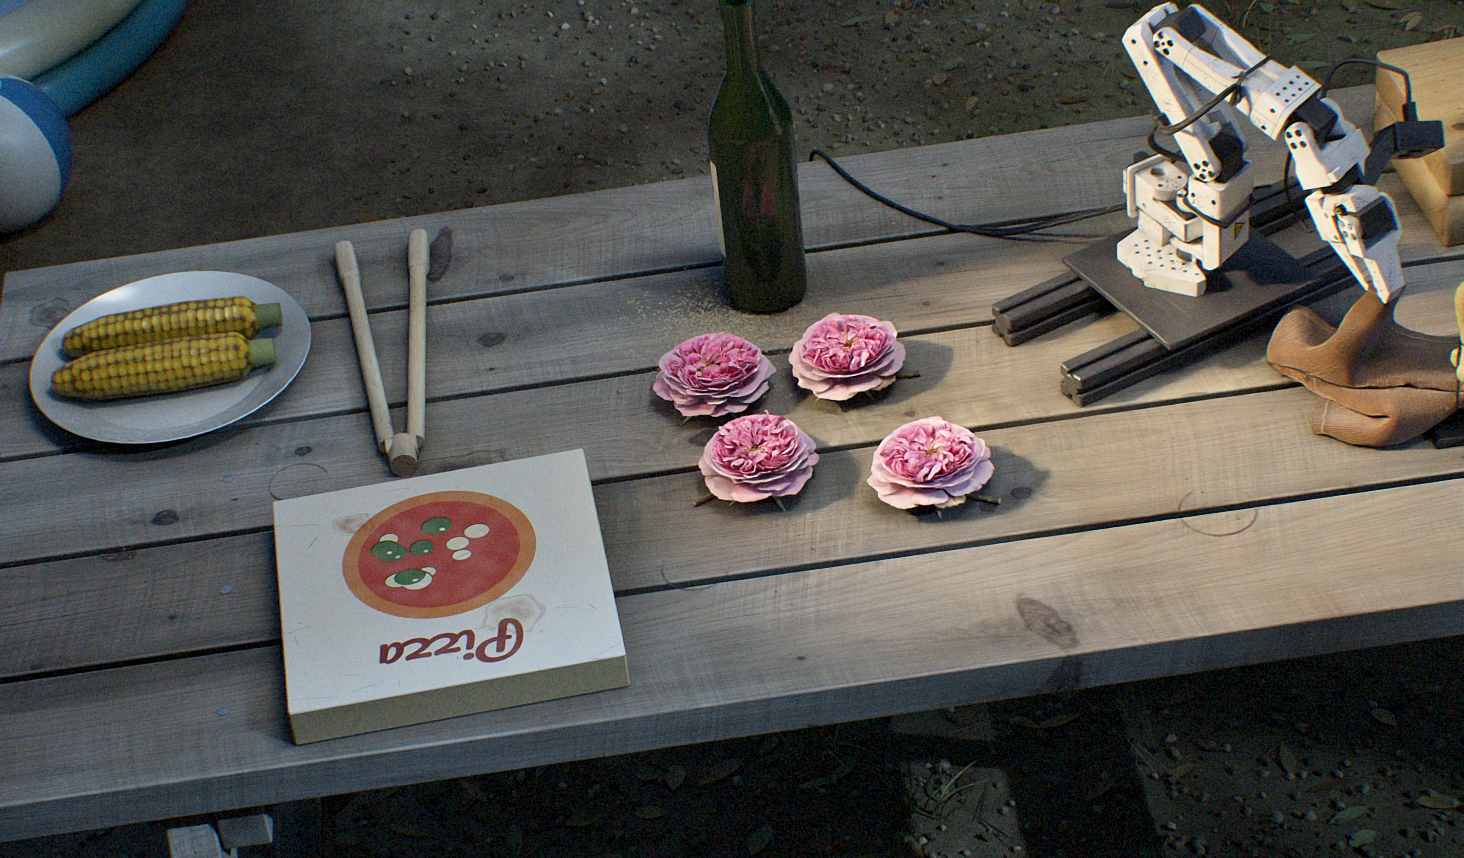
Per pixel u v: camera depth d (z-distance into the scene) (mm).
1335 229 2585
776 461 2579
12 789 2421
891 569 2524
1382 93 2884
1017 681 2441
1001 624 2462
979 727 3438
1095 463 2604
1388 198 2563
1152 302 2707
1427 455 2572
